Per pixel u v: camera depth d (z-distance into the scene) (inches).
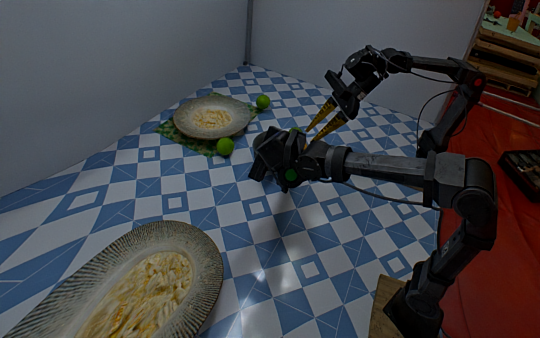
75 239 24.90
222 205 30.71
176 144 37.41
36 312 20.46
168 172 32.99
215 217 29.19
